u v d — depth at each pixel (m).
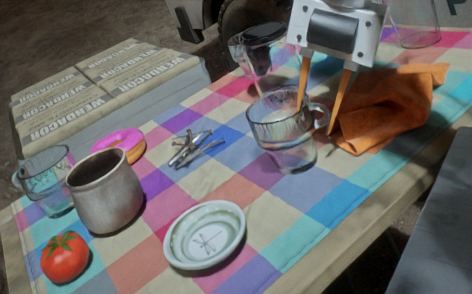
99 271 0.517
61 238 0.533
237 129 0.717
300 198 0.506
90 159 0.627
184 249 0.483
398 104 0.586
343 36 0.452
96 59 2.597
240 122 0.736
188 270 0.466
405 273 0.342
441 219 0.377
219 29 2.157
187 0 2.317
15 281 0.559
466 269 0.327
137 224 0.575
